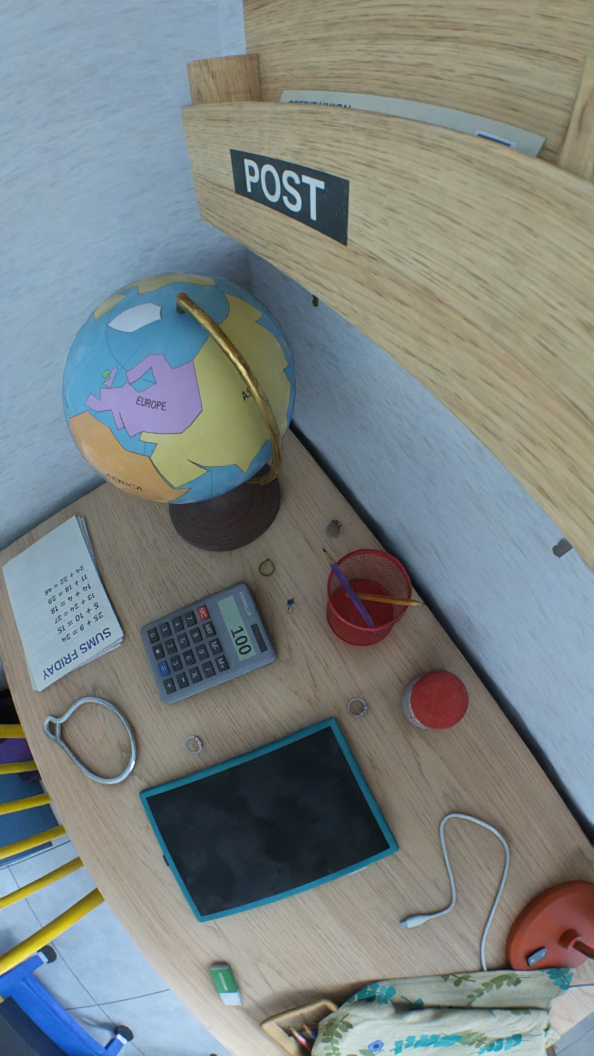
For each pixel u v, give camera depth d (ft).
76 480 1.769
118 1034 1.845
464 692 1.224
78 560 1.595
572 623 0.881
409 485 1.292
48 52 0.277
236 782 1.251
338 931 1.052
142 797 1.214
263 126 0.421
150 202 0.929
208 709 1.386
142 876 1.116
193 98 0.515
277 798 1.231
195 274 0.852
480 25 0.175
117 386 0.777
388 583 1.462
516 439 0.453
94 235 0.920
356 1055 0.743
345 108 0.305
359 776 1.263
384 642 1.487
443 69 0.282
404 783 1.281
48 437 1.471
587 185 0.188
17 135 0.471
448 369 0.490
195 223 1.088
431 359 0.507
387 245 0.431
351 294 0.567
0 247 0.743
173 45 0.446
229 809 1.211
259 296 1.454
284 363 0.983
